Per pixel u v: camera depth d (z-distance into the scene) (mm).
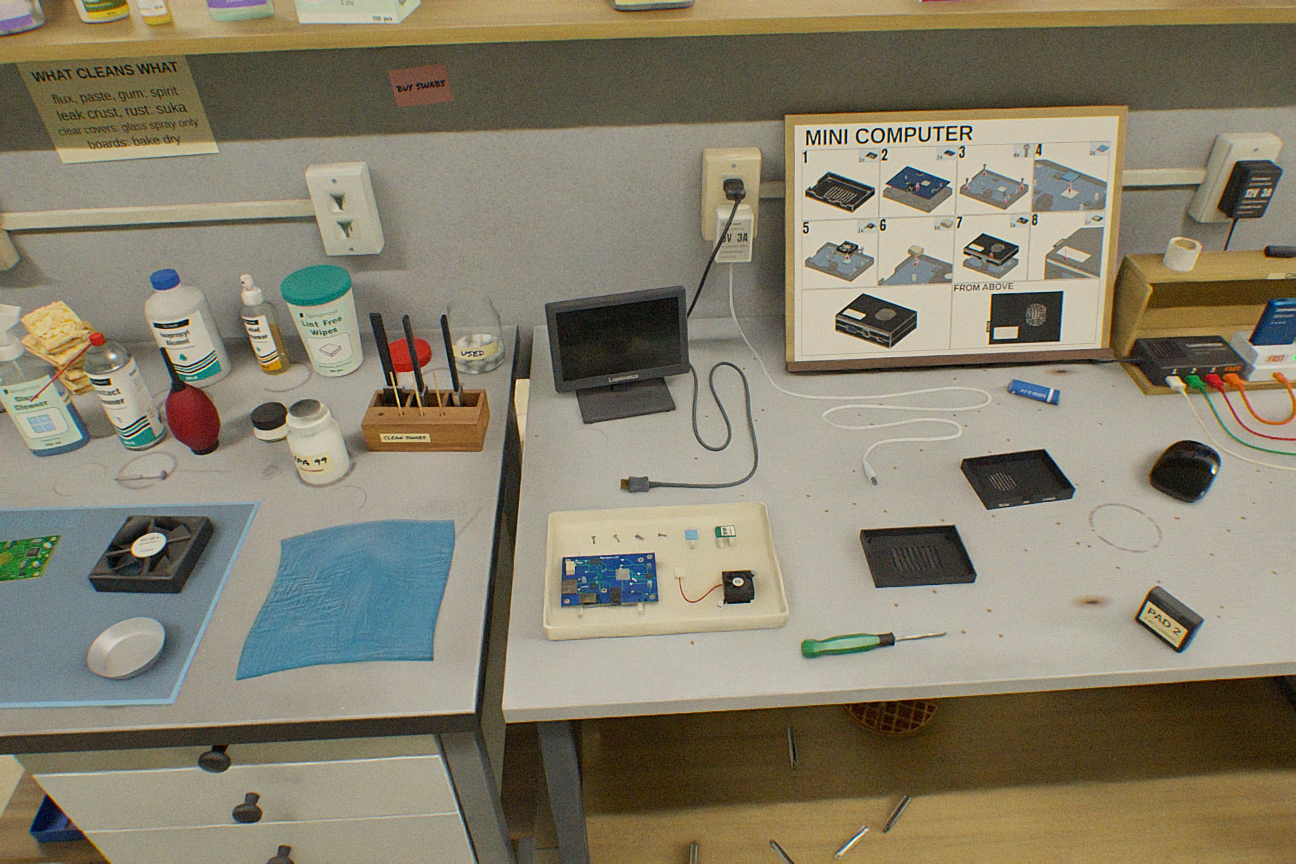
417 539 974
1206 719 1479
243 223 1181
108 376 1027
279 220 1181
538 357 1241
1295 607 885
